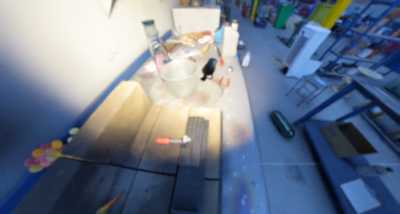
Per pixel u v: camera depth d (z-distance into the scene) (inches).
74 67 13.10
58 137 11.85
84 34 13.75
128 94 10.22
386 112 21.16
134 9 22.57
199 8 40.27
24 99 8.97
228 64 27.25
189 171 9.65
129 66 22.26
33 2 8.73
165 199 8.36
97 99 15.81
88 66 14.93
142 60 26.51
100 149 7.50
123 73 20.79
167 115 13.91
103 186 7.60
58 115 11.78
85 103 15.01
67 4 11.31
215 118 13.84
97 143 7.25
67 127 12.80
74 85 13.33
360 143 35.02
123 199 8.12
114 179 8.69
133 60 23.93
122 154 9.80
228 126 16.07
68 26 11.79
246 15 235.37
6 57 7.71
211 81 22.54
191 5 43.19
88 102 15.46
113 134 8.69
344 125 40.69
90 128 7.64
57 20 10.69
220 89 21.06
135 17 23.31
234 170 12.28
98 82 16.85
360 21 192.09
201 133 10.91
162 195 8.53
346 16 226.75
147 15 27.53
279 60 98.30
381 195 28.12
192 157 9.58
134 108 11.28
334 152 37.18
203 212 7.91
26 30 8.61
